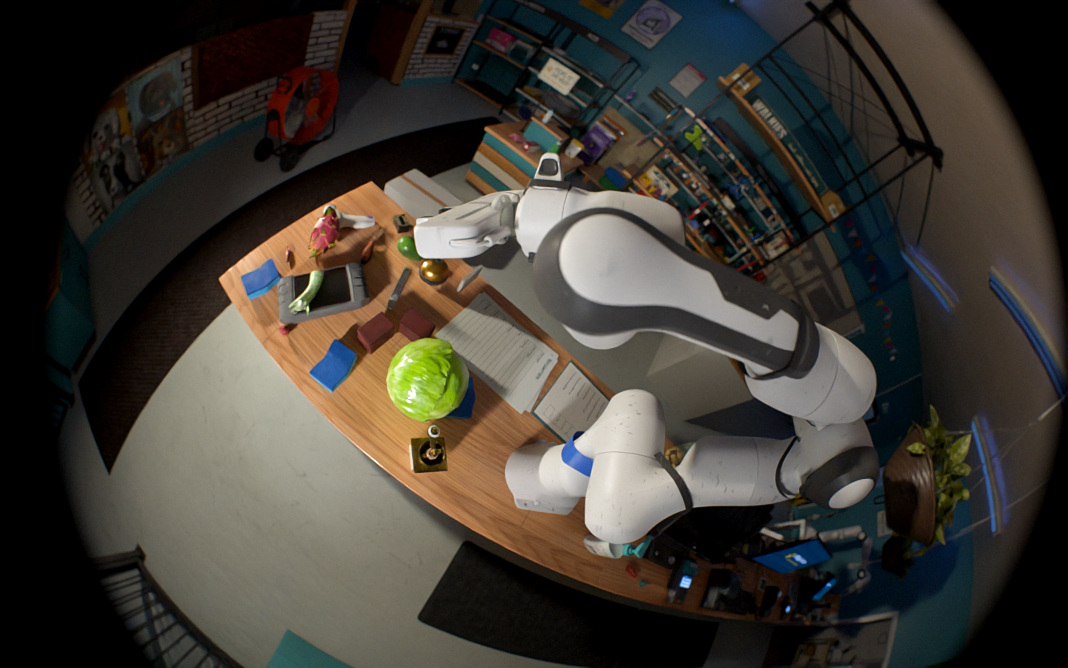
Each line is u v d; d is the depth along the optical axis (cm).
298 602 64.8
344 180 165.7
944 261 103.3
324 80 122.4
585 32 208.3
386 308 64.0
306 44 97.6
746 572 97.4
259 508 75.8
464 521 55.2
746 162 290.1
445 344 54.6
